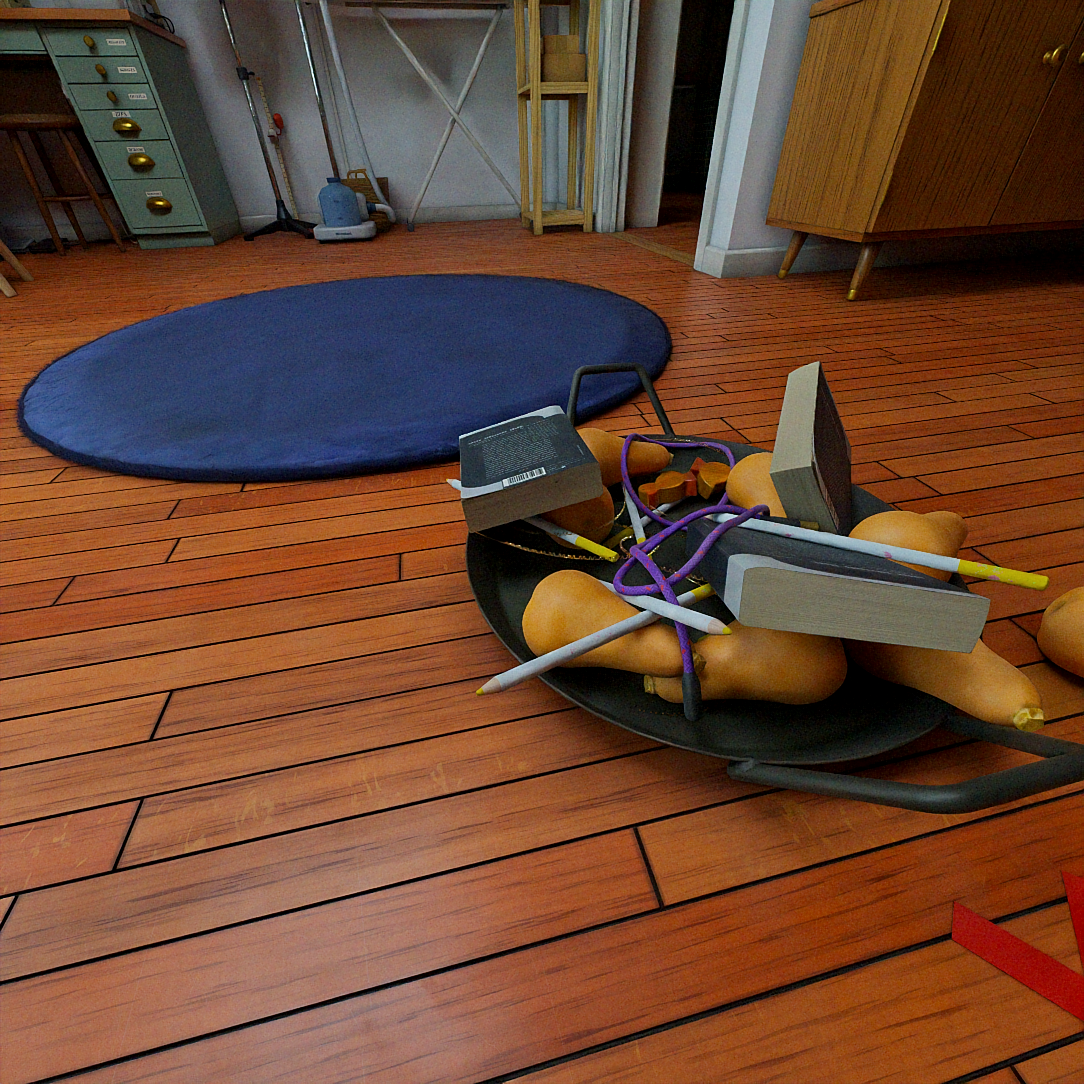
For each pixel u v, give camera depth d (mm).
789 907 246
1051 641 339
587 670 351
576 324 1011
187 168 2111
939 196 1034
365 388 758
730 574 265
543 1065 207
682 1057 206
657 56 2062
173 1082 204
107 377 825
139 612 420
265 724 333
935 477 558
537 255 1843
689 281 1417
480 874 261
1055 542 463
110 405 728
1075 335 946
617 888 254
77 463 634
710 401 741
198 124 2298
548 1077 203
